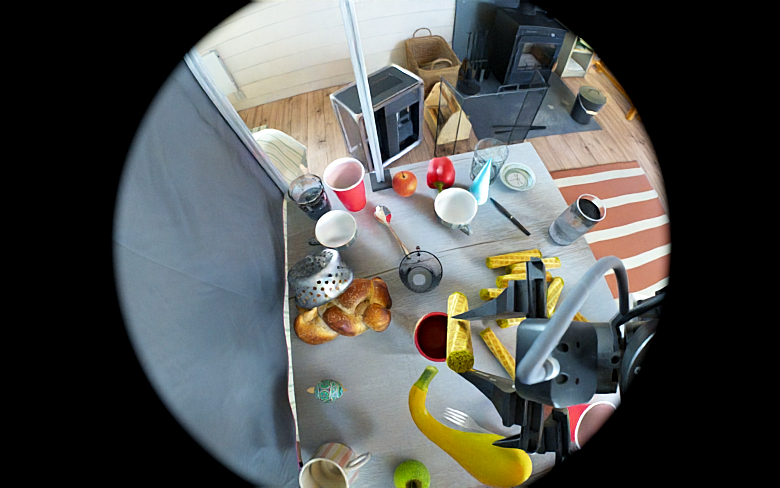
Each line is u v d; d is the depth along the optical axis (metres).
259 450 0.326
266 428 0.366
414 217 0.625
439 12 1.724
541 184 0.633
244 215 0.462
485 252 0.571
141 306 0.217
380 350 0.504
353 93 1.328
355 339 0.517
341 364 0.499
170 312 0.257
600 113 1.798
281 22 1.589
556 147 1.671
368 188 0.675
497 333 0.497
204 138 0.376
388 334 0.516
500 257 0.537
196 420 0.242
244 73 1.878
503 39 1.583
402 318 0.527
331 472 0.410
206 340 0.301
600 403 0.330
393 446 0.429
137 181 0.231
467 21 1.788
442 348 0.486
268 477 0.320
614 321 0.150
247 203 0.485
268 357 0.437
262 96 2.113
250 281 0.443
